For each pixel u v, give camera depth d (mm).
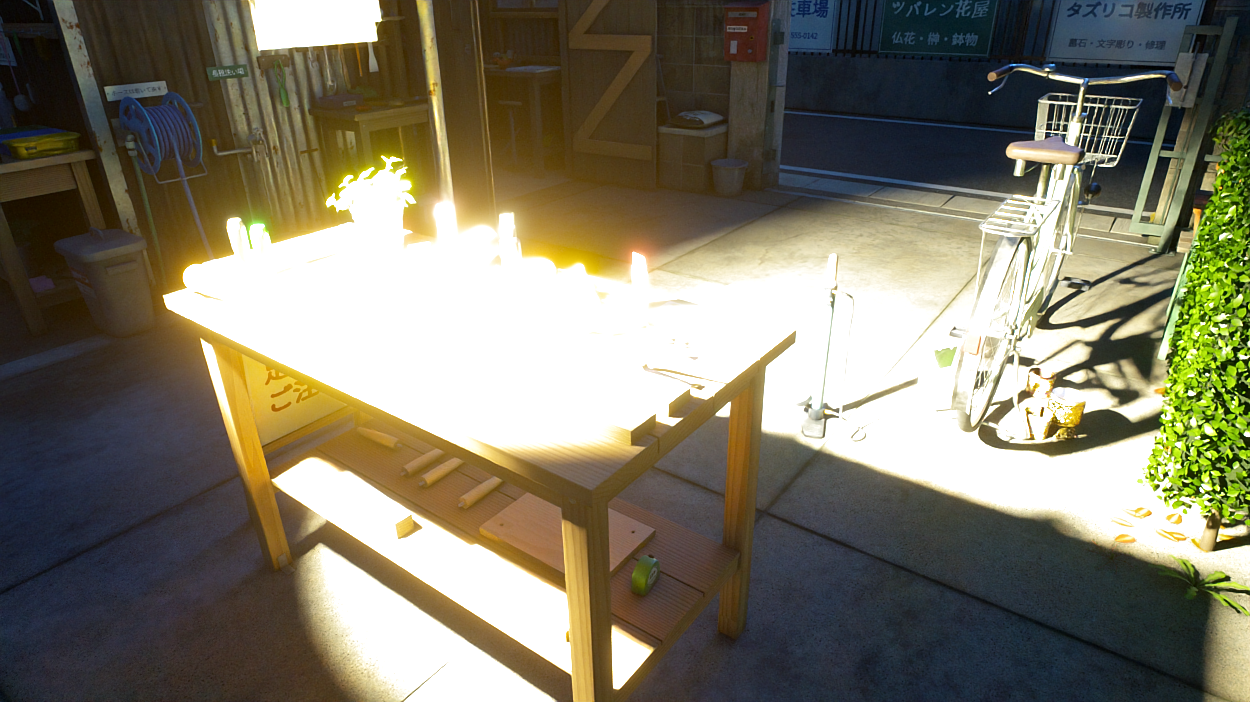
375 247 1815
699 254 4169
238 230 1423
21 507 2171
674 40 5603
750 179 5473
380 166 4281
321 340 1376
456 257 1810
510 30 6476
